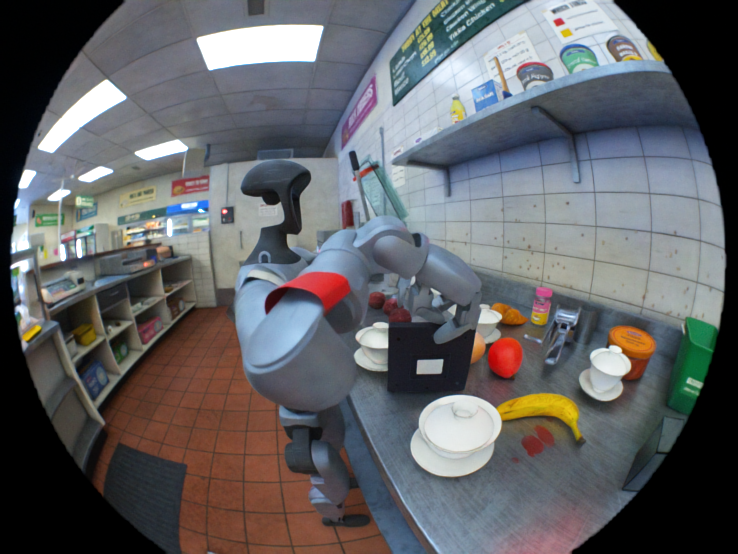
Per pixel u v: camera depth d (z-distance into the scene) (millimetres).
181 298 2613
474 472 167
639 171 236
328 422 588
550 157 536
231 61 1389
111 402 641
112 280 1093
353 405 329
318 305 145
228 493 505
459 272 246
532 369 349
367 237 237
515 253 754
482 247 929
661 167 153
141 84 973
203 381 1392
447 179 1088
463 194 1010
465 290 248
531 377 326
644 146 190
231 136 3340
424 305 291
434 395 338
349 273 182
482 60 658
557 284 575
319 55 1658
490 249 883
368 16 1111
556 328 423
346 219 2842
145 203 4084
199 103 1953
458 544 68
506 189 758
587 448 117
